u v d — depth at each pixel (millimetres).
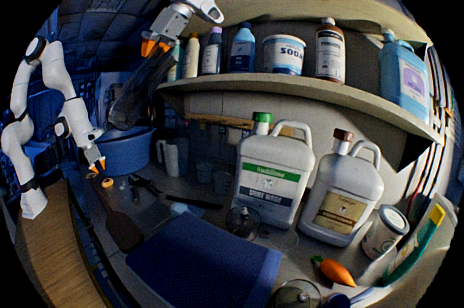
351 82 325
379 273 147
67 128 249
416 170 221
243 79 323
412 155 200
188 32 507
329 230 284
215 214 404
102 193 392
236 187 377
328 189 271
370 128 334
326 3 163
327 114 414
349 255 242
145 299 146
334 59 234
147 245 221
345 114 377
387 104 159
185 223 302
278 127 329
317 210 298
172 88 534
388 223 177
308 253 277
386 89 190
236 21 411
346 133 246
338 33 195
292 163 289
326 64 252
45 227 139
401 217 180
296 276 222
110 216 289
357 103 243
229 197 488
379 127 310
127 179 499
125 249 219
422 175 178
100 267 187
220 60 428
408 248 91
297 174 293
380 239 191
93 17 517
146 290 164
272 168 315
